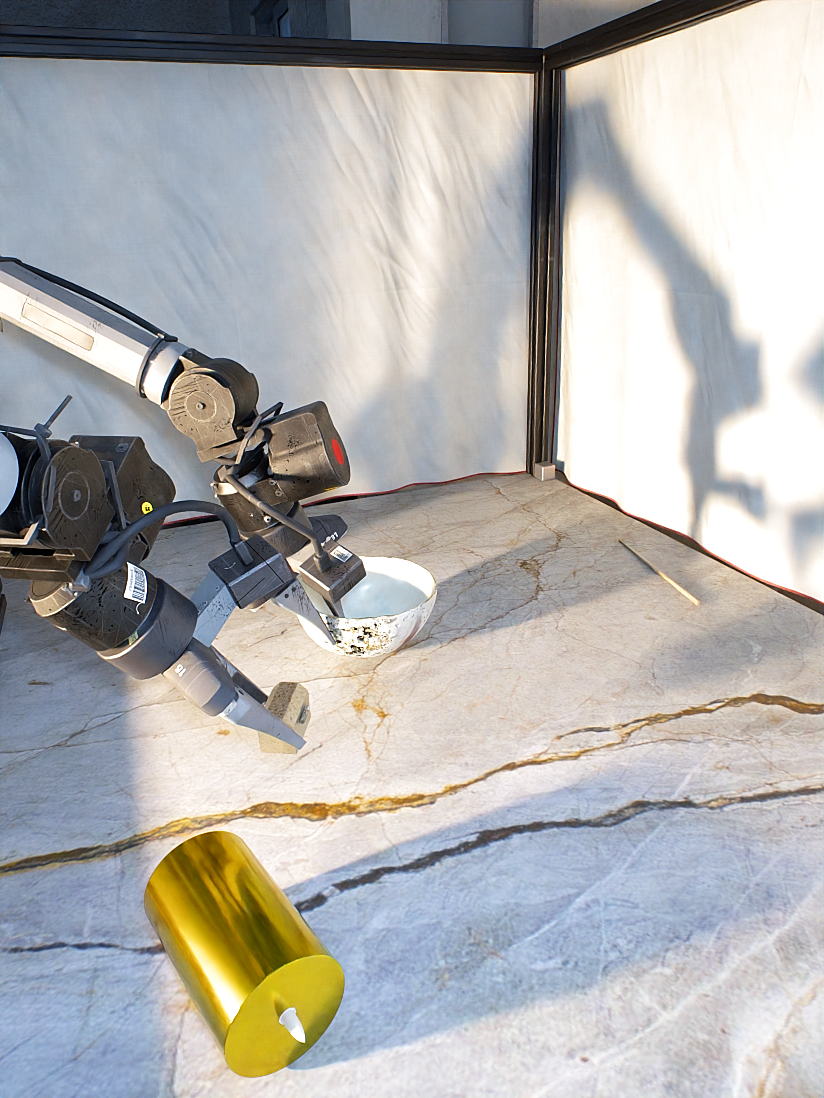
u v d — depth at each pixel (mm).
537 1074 438
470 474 1468
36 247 1084
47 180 1059
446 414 1395
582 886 560
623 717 747
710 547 1097
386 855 594
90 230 1095
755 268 937
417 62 1140
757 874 564
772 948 507
